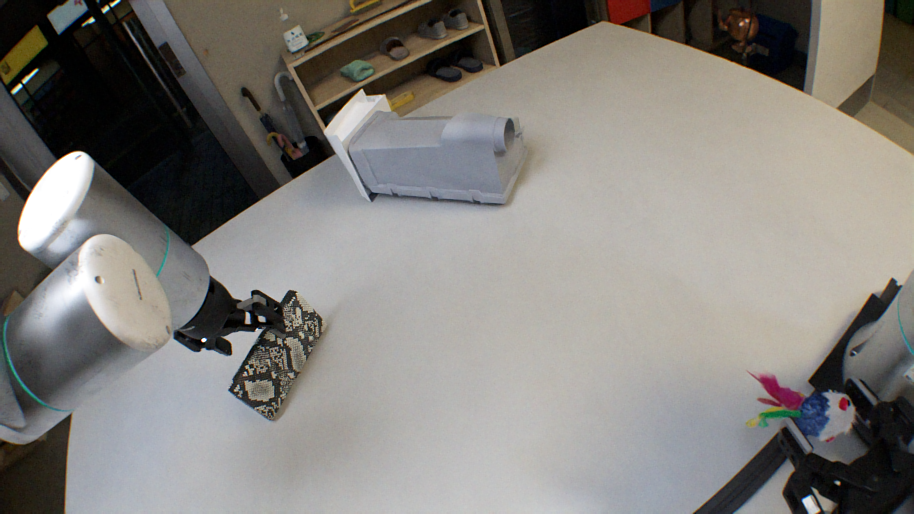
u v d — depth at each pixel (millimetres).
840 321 426
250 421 641
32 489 1641
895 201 483
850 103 1449
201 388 723
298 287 822
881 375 289
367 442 560
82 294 226
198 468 604
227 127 1836
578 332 572
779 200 586
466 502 466
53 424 257
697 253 585
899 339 260
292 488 540
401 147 770
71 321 224
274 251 931
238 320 495
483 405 547
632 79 950
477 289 680
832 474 192
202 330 441
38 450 1851
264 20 1636
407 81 2043
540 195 776
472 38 1905
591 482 436
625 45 1082
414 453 530
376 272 779
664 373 490
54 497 1562
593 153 809
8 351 216
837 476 188
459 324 646
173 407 712
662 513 383
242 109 1830
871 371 307
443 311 672
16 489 1674
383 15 1558
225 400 686
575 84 1006
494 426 522
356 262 815
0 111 1350
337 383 642
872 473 174
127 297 256
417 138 769
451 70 1914
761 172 637
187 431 663
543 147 870
